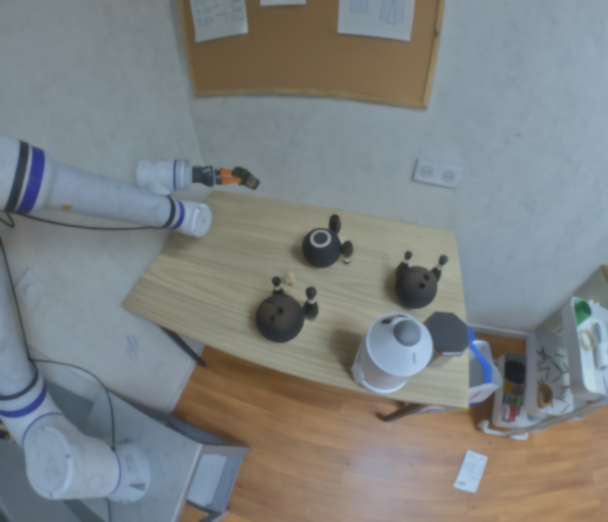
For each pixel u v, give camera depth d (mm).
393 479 895
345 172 949
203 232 724
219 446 649
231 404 1185
